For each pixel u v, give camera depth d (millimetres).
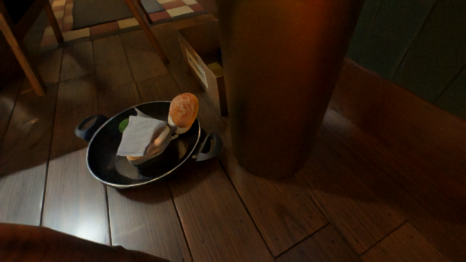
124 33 1124
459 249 378
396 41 436
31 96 773
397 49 440
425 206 432
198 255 394
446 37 364
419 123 440
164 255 396
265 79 293
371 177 482
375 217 423
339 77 580
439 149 424
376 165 502
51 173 537
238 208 450
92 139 539
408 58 428
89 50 1007
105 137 573
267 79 292
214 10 1183
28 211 470
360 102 550
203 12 1278
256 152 427
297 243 403
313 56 264
